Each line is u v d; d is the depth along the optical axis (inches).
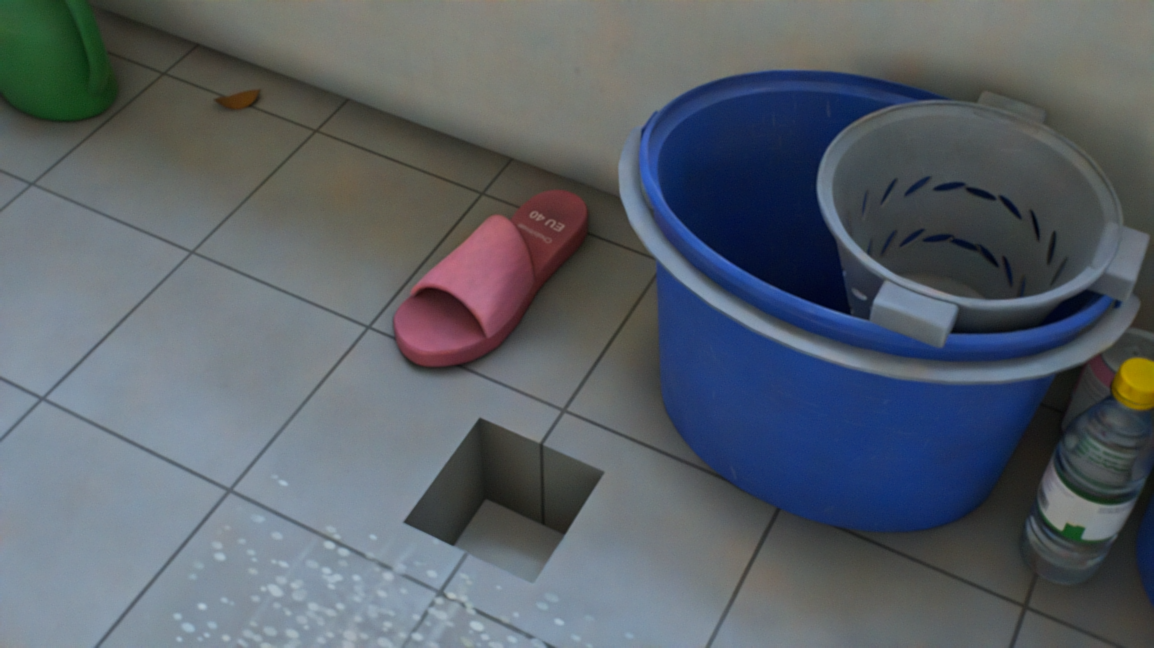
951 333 35.96
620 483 43.59
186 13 58.14
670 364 43.02
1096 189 37.16
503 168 53.80
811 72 41.75
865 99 41.82
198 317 48.27
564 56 49.23
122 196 52.49
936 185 40.45
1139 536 41.88
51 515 42.56
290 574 41.21
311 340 47.59
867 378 36.60
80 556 41.57
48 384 46.14
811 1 42.62
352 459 44.13
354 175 53.44
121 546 41.82
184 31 59.04
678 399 43.55
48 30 52.53
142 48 58.85
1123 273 34.85
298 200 52.43
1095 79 39.69
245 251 50.53
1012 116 39.06
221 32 57.85
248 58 58.14
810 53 43.94
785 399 38.74
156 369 46.63
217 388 46.09
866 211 40.06
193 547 41.82
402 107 55.41
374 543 41.98
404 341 46.30
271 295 49.03
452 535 47.01
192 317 48.27
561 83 50.19
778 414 39.42
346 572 41.27
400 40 52.83
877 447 38.85
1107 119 40.37
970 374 34.78
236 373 46.54
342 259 50.29
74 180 53.09
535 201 51.08
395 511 42.79
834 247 46.01
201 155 54.15
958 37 40.95
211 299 48.87
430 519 44.60
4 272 49.68
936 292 34.33
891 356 35.22
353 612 40.35
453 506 46.10
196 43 59.13
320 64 56.11
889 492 40.55
